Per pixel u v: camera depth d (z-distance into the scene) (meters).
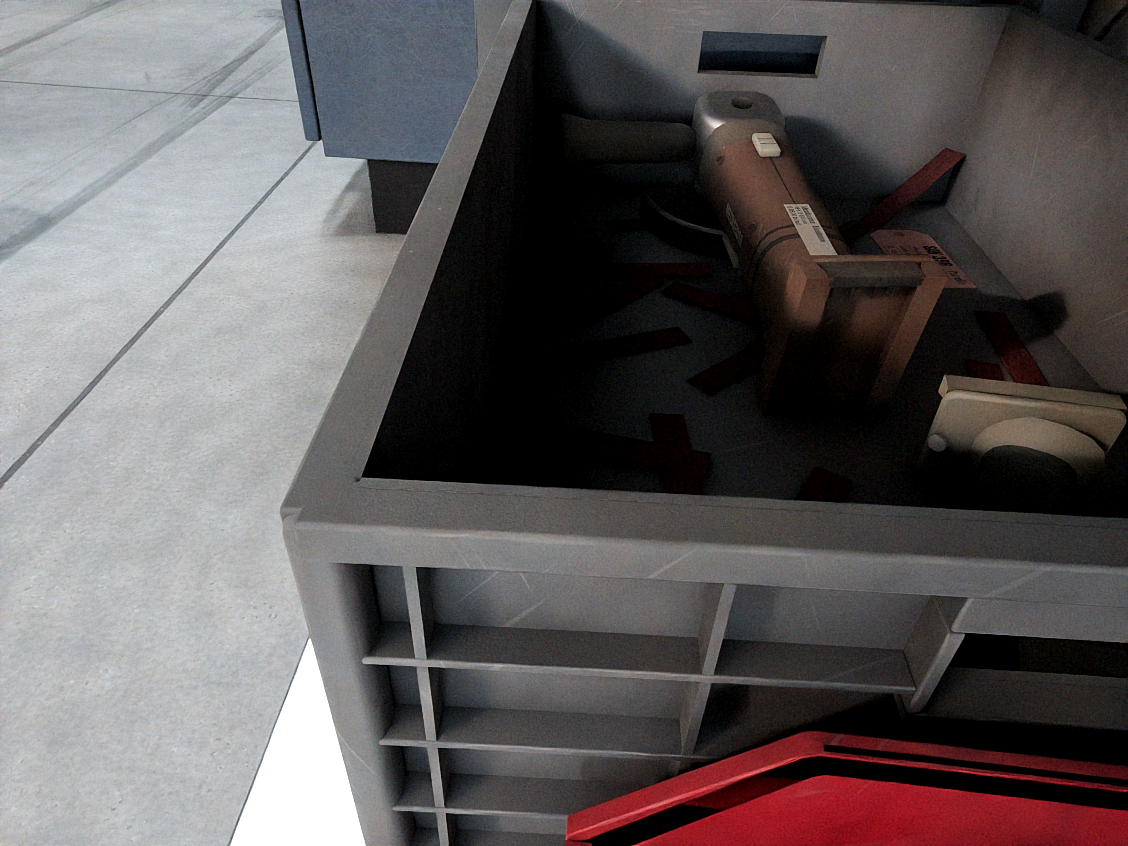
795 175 0.517
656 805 0.193
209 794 0.393
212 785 0.397
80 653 0.454
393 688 0.215
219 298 0.773
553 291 0.549
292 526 0.161
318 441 0.179
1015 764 0.172
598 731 0.215
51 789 0.393
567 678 0.209
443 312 0.264
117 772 0.401
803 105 0.664
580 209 0.672
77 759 0.406
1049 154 0.552
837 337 0.431
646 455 0.410
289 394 0.654
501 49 0.467
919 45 0.633
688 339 0.508
